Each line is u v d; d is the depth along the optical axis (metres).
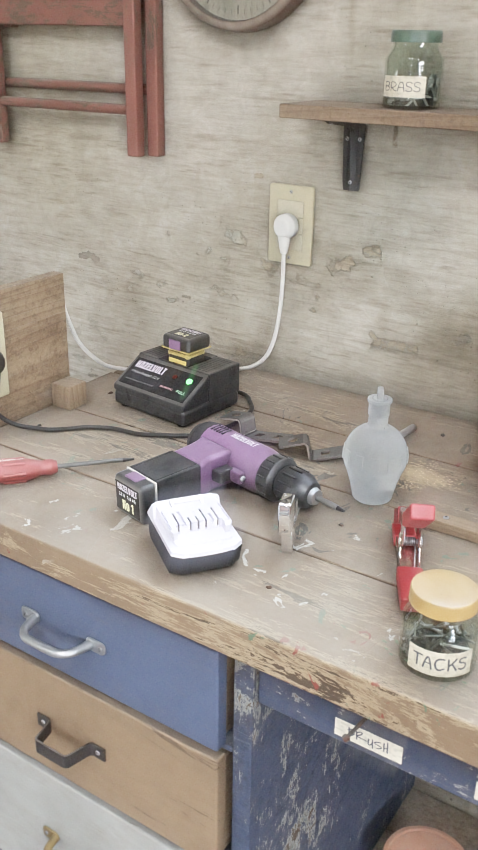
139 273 1.540
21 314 1.201
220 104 1.340
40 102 1.487
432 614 0.728
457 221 1.193
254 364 1.416
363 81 1.203
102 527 0.976
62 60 1.484
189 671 0.907
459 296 1.225
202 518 0.906
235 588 0.872
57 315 1.258
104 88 1.430
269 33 1.258
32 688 1.086
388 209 1.243
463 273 1.211
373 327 1.317
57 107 1.471
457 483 1.086
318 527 0.983
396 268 1.265
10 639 1.078
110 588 0.907
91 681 1.011
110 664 0.980
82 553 0.927
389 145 1.212
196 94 1.358
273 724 0.952
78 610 0.981
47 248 1.648
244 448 1.042
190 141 1.392
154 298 1.540
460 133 1.153
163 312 1.538
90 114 1.487
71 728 1.066
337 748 1.145
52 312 1.249
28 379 1.240
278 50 1.258
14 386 1.221
